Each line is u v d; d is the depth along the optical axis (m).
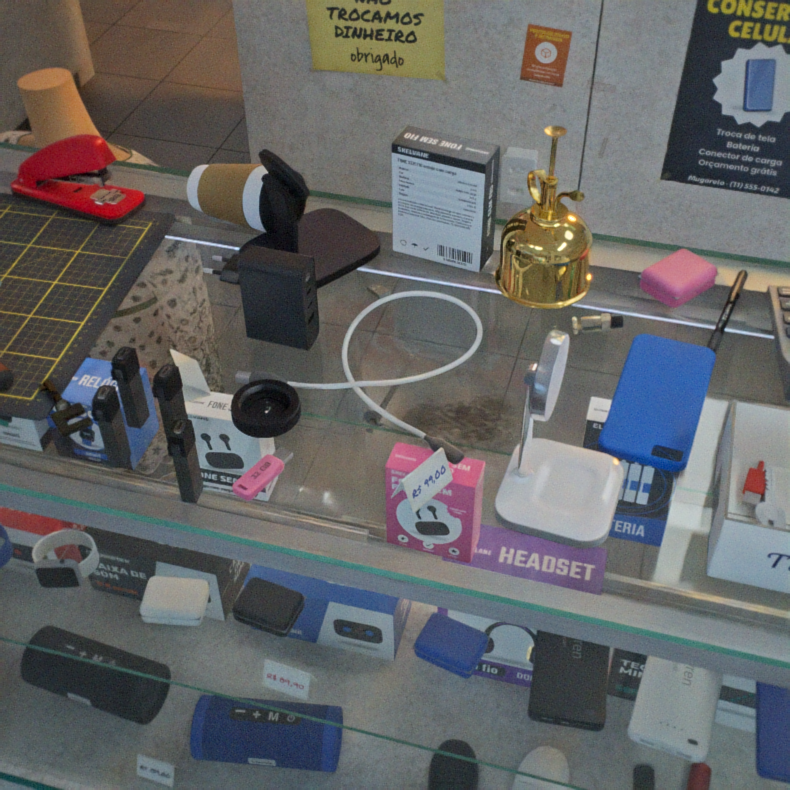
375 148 2.419
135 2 3.865
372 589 0.765
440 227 0.980
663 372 0.873
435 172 0.944
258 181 0.982
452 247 0.989
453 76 2.248
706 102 2.132
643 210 2.334
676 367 0.877
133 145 3.132
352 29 2.239
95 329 0.934
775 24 1.997
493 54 2.190
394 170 0.962
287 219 0.960
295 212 1.016
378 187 2.487
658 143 2.220
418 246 1.006
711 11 2.013
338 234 1.024
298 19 2.260
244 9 2.280
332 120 2.401
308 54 2.308
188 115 3.260
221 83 3.411
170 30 3.695
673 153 2.224
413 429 0.834
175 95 3.354
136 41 3.634
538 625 0.739
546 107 2.236
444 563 0.758
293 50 2.312
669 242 2.369
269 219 0.985
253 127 2.473
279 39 2.304
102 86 3.399
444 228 0.979
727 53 2.057
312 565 0.766
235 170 1.001
